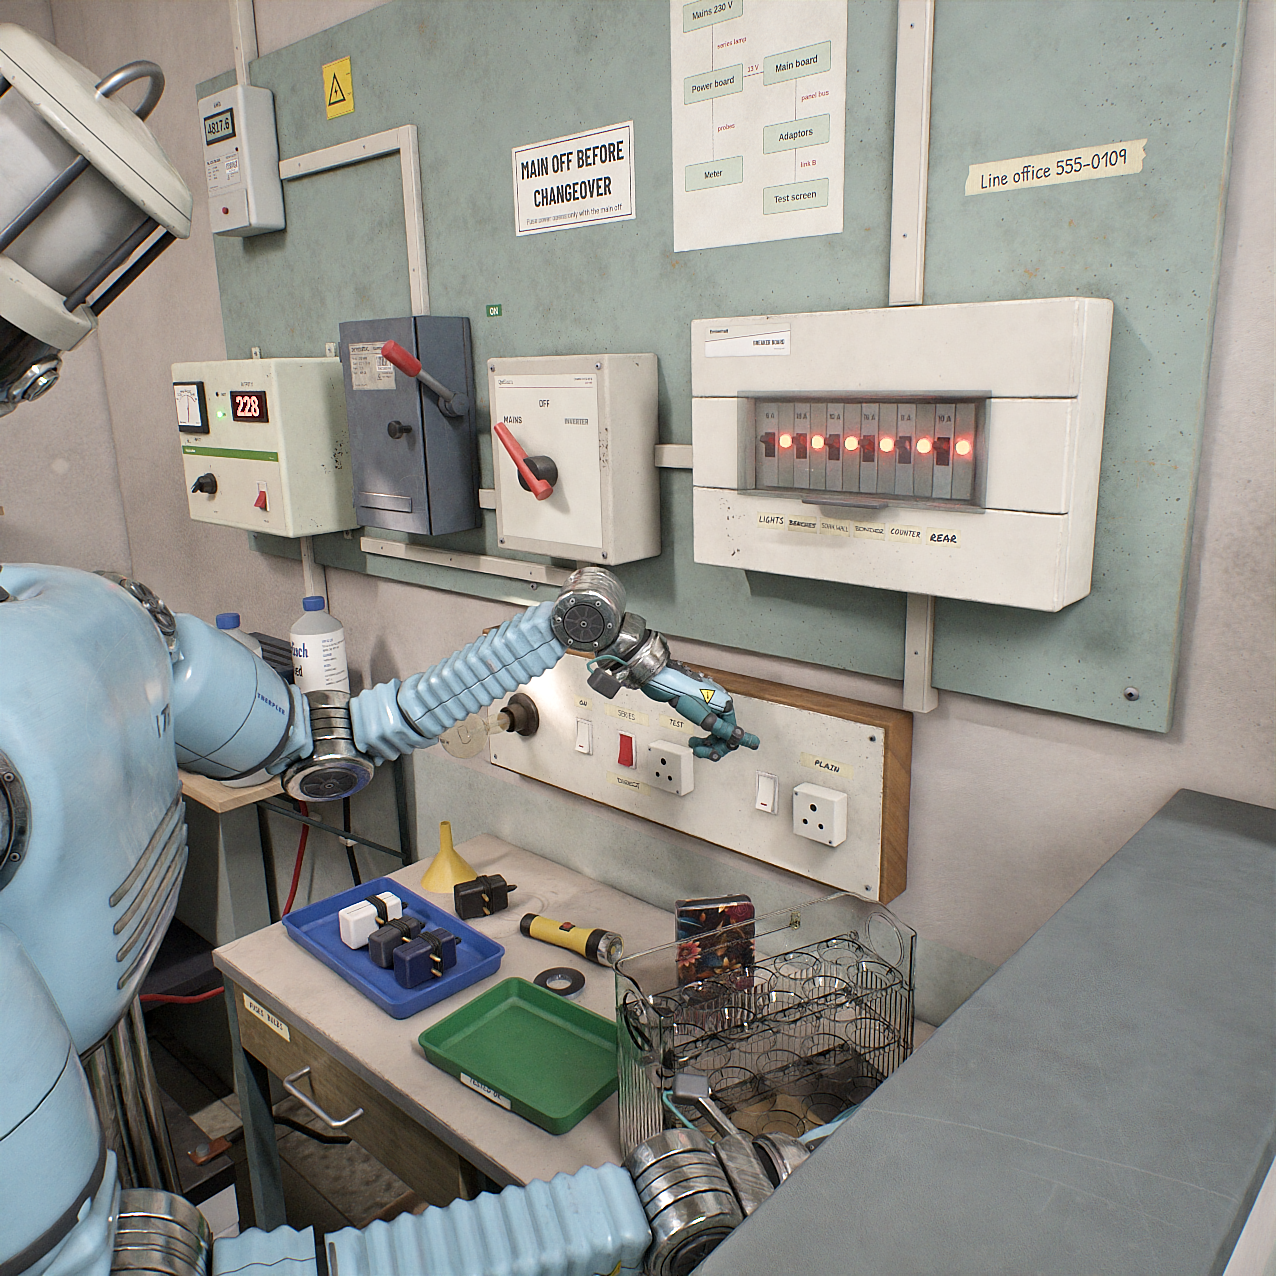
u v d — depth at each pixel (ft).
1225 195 2.580
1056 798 3.219
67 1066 1.668
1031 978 2.071
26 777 1.787
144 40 6.092
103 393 7.424
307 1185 6.609
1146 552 2.839
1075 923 2.265
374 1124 3.635
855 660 3.538
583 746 4.379
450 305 4.602
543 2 3.901
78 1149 1.651
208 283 6.143
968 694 3.351
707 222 3.594
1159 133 2.622
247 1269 1.866
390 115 4.625
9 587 2.262
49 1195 1.590
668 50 3.566
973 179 2.954
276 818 6.925
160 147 1.991
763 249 3.467
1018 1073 1.799
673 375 3.830
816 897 3.940
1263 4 2.481
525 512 4.109
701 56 3.480
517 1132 3.220
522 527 4.139
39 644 1.928
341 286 5.130
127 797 2.113
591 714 4.338
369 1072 3.539
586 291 4.039
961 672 3.281
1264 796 2.819
